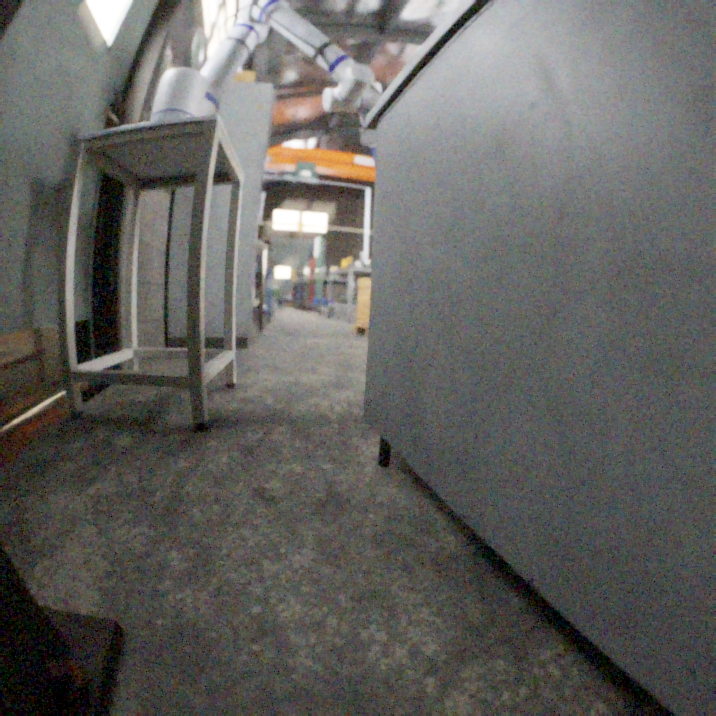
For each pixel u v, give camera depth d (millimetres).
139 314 1292
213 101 820
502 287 260
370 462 602
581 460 177
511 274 248
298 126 9550
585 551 157
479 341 294
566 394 195
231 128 1596
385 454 580
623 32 85
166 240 1643
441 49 289
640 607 101
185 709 122
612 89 116
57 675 80
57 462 427
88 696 89
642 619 96
